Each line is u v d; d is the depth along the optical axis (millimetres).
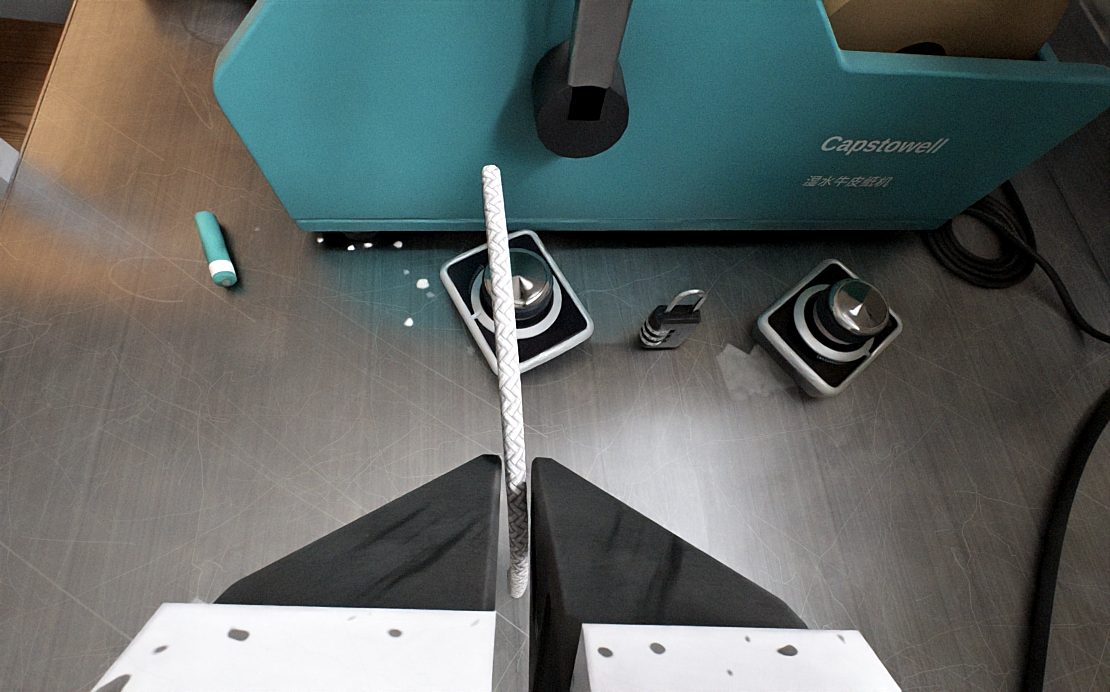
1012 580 255
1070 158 352
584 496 80
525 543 99
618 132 187
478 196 250
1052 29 217
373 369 253
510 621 221
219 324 252
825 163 248
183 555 214
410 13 161
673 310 244
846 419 275
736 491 254
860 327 248
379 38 168
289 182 229
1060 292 319
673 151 231
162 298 253
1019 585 254
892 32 212
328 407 244
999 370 299
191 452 229
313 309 260
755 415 269
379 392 249
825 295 258
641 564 59
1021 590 253
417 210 256
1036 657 237
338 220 259
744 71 193
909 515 260
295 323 257
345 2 156
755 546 245
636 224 285
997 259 324
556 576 55
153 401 235
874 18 205
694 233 307
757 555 244
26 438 223
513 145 219
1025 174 362
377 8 159
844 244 318
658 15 169
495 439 248
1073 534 267
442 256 281
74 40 302
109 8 314
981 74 205
